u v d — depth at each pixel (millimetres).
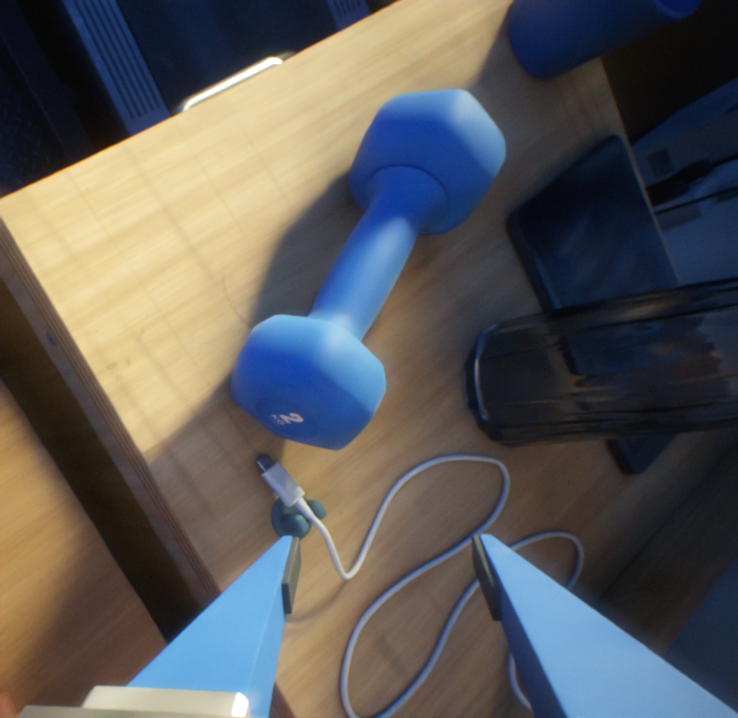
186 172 358
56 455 452
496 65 468
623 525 512
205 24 1254
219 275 365
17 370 417
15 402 331
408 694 408
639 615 466
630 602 479
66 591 339
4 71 1228
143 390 341
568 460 489
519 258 474
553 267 475
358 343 320
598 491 502
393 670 408
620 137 526
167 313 349
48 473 337
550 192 476
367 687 398
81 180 330
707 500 533
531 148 482
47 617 334
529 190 480
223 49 1270
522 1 466
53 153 1262
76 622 341
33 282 321
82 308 328
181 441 350
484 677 442
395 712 407
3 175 1217
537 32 459
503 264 467
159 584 437
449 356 442
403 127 359
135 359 339
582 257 489
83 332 327
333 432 327
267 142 382
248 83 378
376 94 420
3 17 1184
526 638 144
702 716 116
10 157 1225
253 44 1301
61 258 324
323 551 389
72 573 341
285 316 331
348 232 407
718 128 1441
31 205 319
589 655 134
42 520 335
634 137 2072
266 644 156
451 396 441
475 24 460
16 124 1233
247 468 368
